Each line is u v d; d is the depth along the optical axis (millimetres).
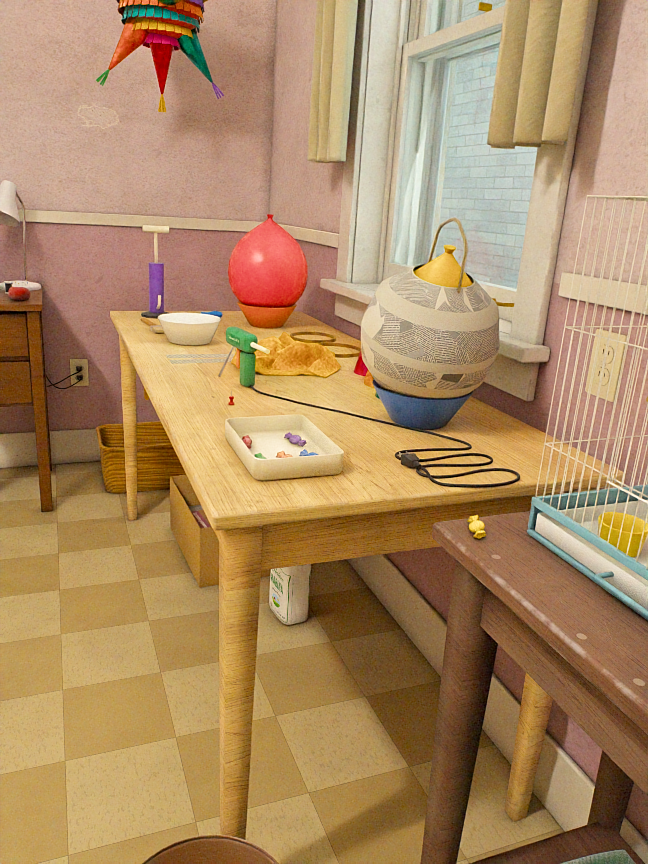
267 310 2107
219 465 1040
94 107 2598
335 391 1489
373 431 1242
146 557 2251
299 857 1256
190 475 1015
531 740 1294
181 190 2799
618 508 885
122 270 2815
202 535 2044
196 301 2961
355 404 1402
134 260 2819
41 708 1573
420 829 1328
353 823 1332
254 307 2105
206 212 2861
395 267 2108
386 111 2040
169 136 2721
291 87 2596
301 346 1628
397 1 1953
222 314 2260
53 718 1546
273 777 1426
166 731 1530
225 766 1050
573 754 1323
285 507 914
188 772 1425
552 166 1255
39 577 2097
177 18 2172
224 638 986
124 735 1511
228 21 2667
